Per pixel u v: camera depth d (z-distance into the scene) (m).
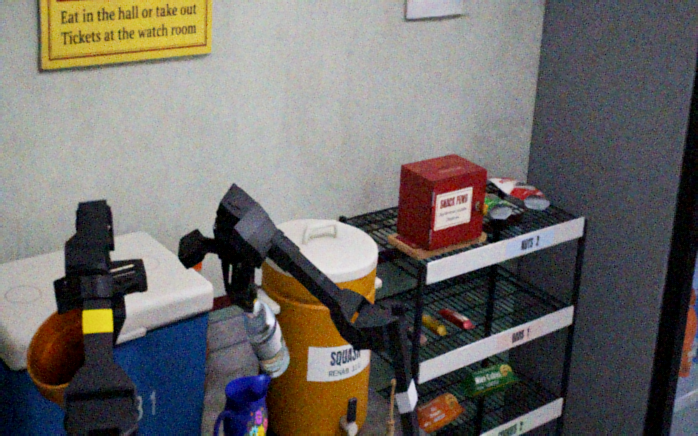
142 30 2.285
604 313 3.114
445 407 2.891
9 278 2.044
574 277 3.009
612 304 3.086
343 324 1.751
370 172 2.860
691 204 2.828
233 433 2.188
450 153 3.053
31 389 1.877
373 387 3.074
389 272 3.003
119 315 1.688
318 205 2.764
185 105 2.423
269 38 2.534
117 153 2.337
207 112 2.467
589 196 3.109
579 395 3.231
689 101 2.800
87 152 2.288
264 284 2.276
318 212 2.770
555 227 2.872
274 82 2.575
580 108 3.099
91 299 1.515
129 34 2.267
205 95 2.452
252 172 2.596
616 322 3.082
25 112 2.174
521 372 3.240
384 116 2.845
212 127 2.486
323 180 2.755
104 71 2.269
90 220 1.584
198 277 2.123
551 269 3.265
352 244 2.297
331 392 2.256
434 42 2.903
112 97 2.296
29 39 2.143
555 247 3.241
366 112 2.798
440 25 2.903
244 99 2.528
